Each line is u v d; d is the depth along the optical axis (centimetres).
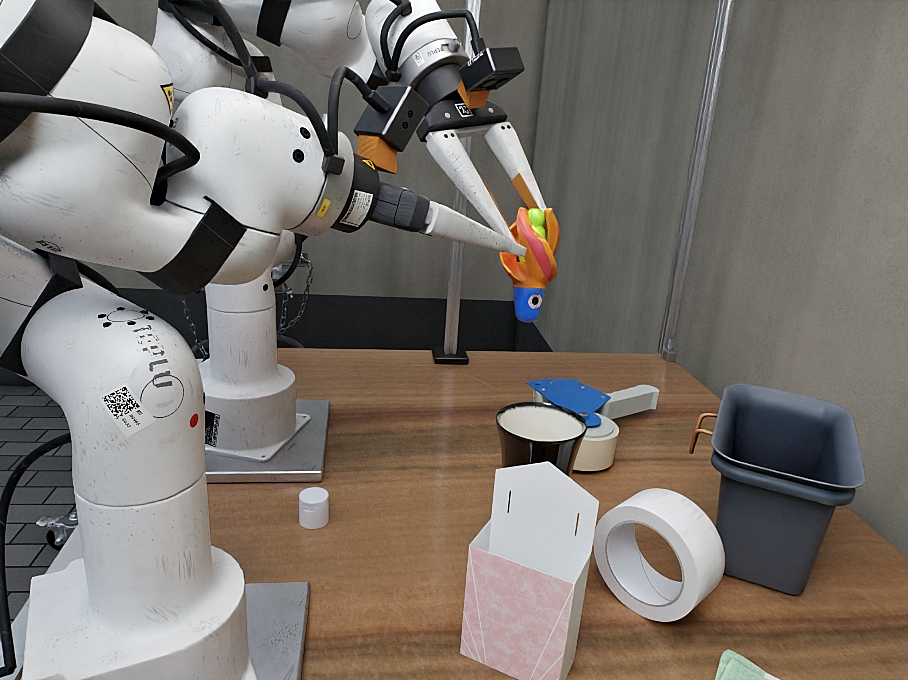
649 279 156.2
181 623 44.8
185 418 41.3
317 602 60.5
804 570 63.5
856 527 77.4
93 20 33.8
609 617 61.0
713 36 111.0
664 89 150.6
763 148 111.1
